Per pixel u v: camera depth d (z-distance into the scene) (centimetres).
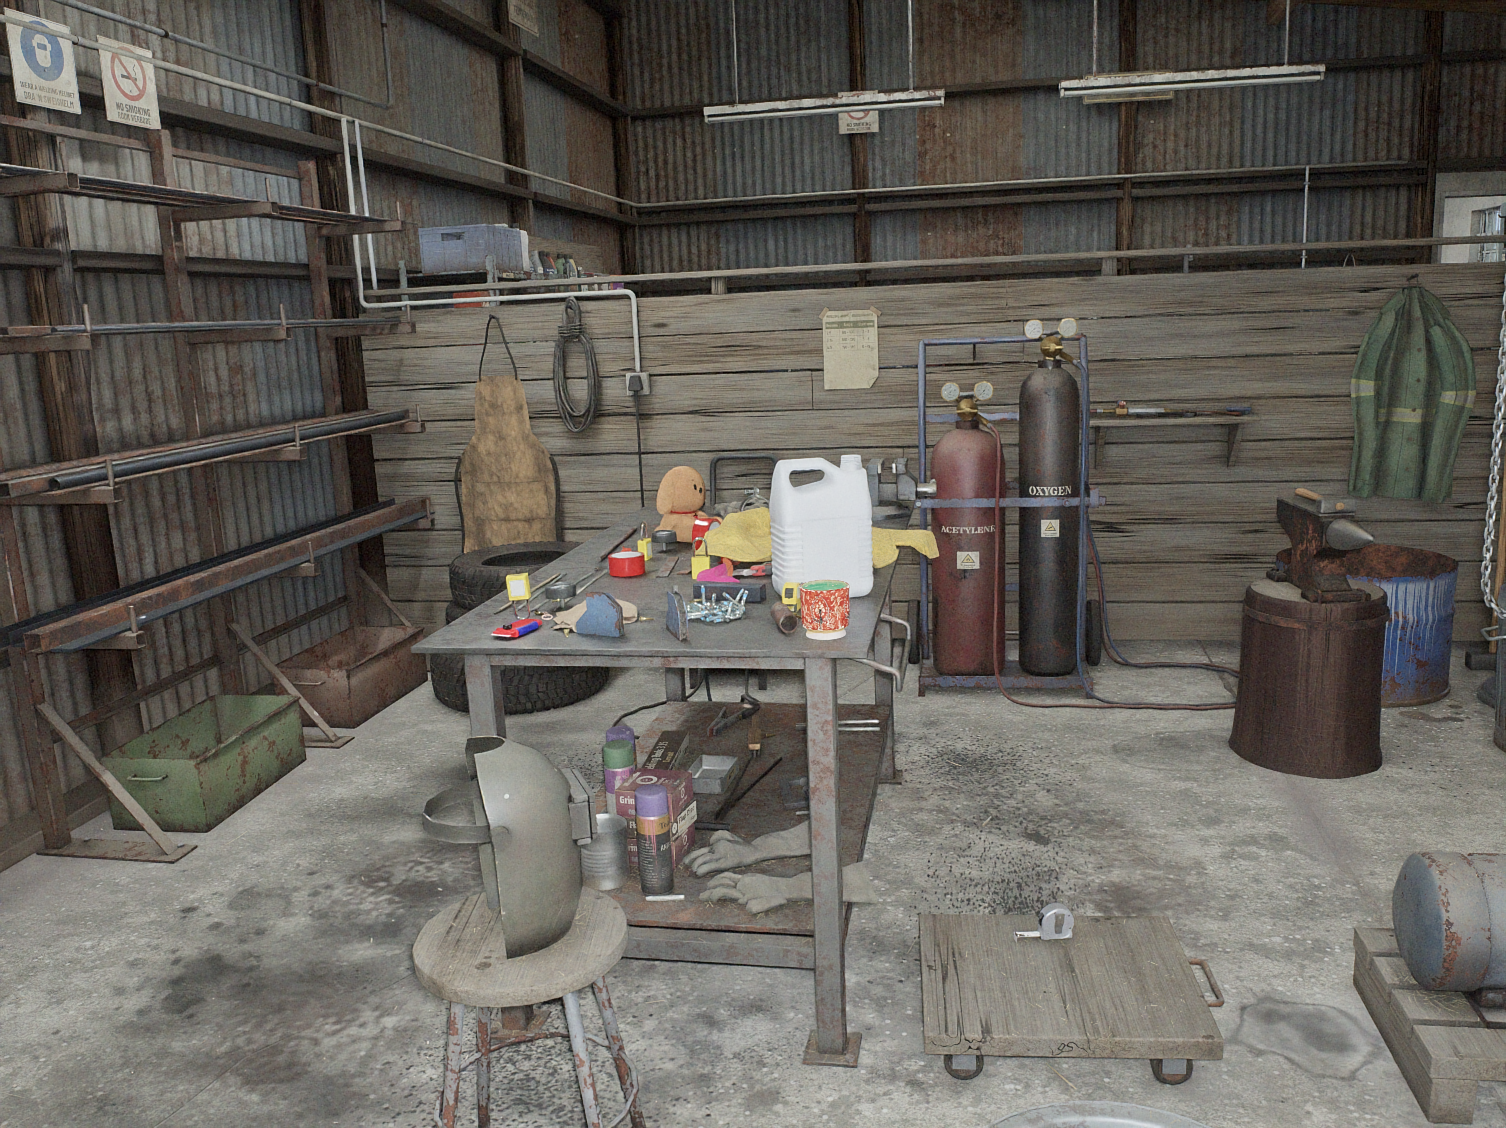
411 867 297.7
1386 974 208.8
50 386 329.7
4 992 245.4
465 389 482.5
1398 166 788.9
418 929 266.6
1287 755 331.2
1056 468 397.9
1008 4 826.3
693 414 467.3
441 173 560.3
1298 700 327.1
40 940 267.1
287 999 239.8
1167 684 413.9
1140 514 443.6
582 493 482.8
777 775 287.4
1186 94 817.5
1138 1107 173.9
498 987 160.1
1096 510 446.3
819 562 220.8
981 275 860.1
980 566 405.0
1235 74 688.8
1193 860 282.6
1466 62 781.7
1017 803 320.3
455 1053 168.1
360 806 338.2
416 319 479.9
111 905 283.1
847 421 456.5
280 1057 220.1
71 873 301.3
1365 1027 213.9
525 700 410.8
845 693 421.9
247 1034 227.9
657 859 226.9
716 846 243.5
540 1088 208.5
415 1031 227.2
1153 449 437.7
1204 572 443.8
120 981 248.6
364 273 489.3
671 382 466.0
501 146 669.8
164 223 360.7
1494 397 411.9
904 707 402.9
